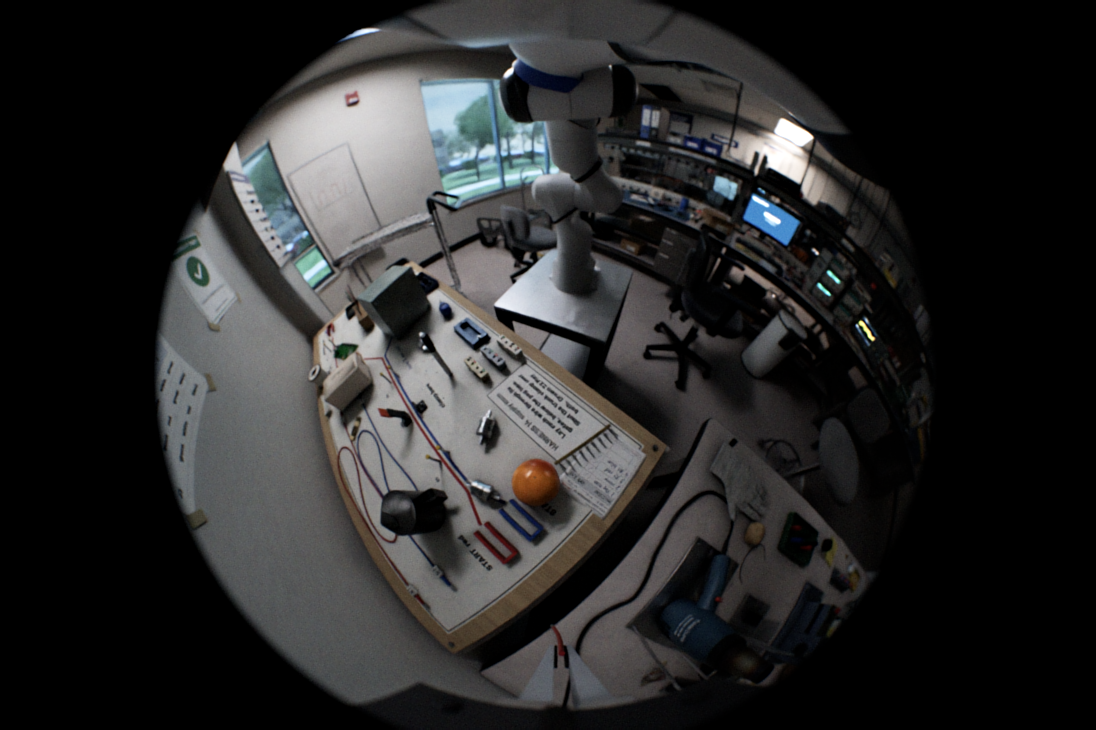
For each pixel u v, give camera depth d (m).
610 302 0.682
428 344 0.351
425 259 2.290
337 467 0.327
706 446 0.365
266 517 0.098
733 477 0.301
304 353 0.498
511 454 0.361
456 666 0.124
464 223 2.351
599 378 1.394
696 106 1.395
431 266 2.354
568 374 0.444
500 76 0.938
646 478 0.325
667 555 0.261
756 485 0.284
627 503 0.305
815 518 0.195
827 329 0.663
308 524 0.173
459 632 0.174
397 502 0.263
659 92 1.372
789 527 0.206
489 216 2.541
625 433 0.372
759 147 1.247
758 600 0.139
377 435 0.373
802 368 1.117
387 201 1.447
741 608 0.145
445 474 0.339
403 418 0.370
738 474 0.301
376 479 0.324
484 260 2.293
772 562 0.185
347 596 0.127
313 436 0.347
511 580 0.240
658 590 0.224
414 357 0.485
